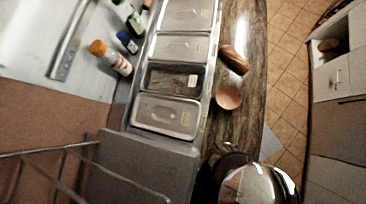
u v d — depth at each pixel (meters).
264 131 1.288
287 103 1.279
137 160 0.407
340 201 0.735
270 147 1.238
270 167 0.255
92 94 0.421
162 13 0.596
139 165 0.401
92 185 0.432
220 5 0.538
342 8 1.013
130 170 0.406
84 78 0.378
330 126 0.890
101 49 0.342
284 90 1.313
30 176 0.261
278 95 1.322
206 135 0.643
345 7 0.957
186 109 0.471
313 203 0.888
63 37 0.277
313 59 1.180
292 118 1.236
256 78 0.630
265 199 0.219
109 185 0.415
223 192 0.269
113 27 0.450
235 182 0.262
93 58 0.396
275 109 1.304
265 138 1.271
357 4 0.849
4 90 0.202
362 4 0.821
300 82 1.276
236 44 0.695
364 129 0.689
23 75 0.226
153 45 0.569
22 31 0.209
